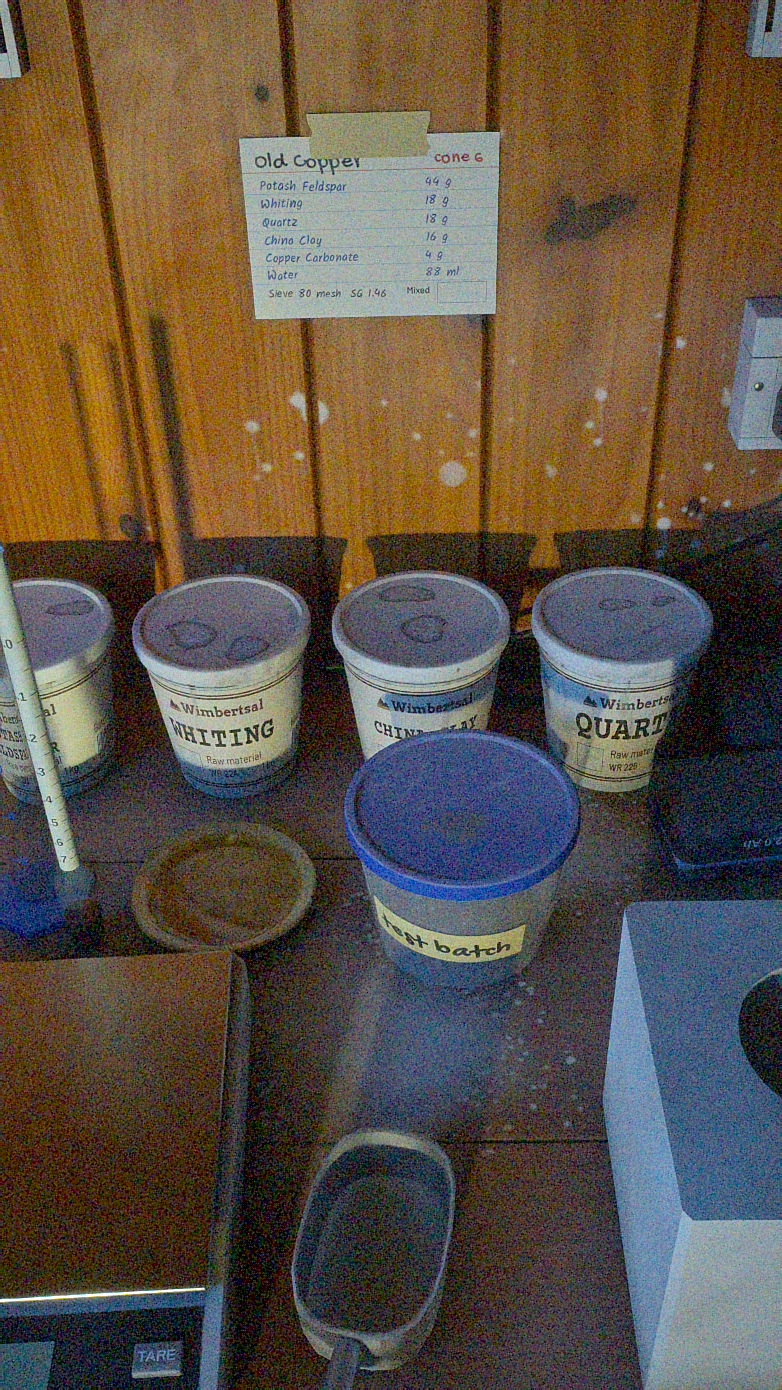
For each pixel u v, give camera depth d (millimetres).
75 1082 604
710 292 772
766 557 885
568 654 755
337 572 894
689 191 737
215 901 749
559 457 839
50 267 764
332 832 801
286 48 694
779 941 536
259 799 828
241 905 746
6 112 712
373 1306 557
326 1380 499
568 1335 547
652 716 778
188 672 749
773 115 711
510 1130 627
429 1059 662
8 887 757
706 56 693
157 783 843
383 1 677
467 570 893
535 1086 647
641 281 768
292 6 679
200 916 740
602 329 786
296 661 785
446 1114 636
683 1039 497
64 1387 499
